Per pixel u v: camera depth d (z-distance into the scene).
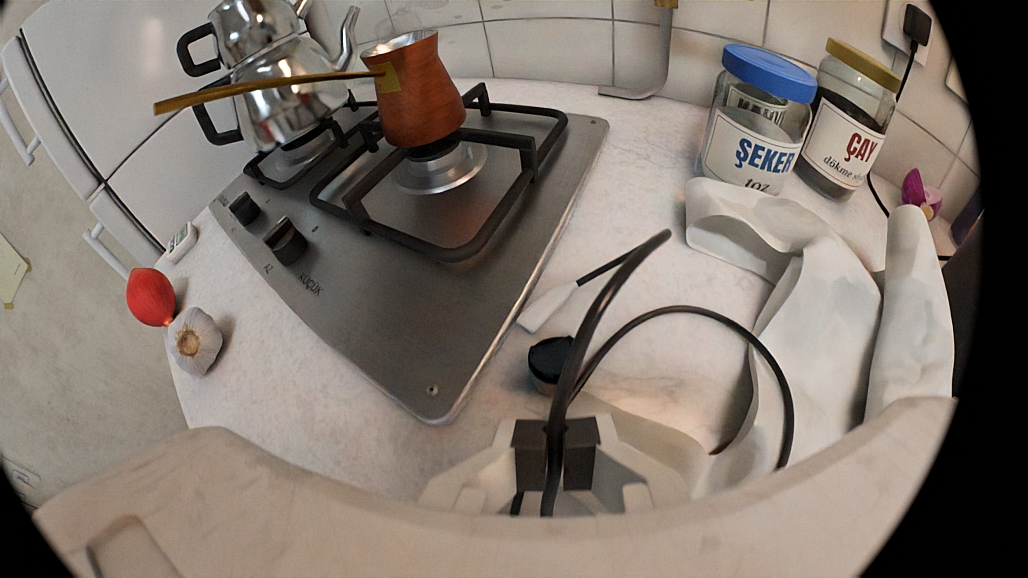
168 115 0.348
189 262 0.326
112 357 0.571
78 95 0.176
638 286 0.175
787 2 0.136
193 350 0.175
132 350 0.657
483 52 0.440
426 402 0.146
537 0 0.329
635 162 0.254
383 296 0.200
